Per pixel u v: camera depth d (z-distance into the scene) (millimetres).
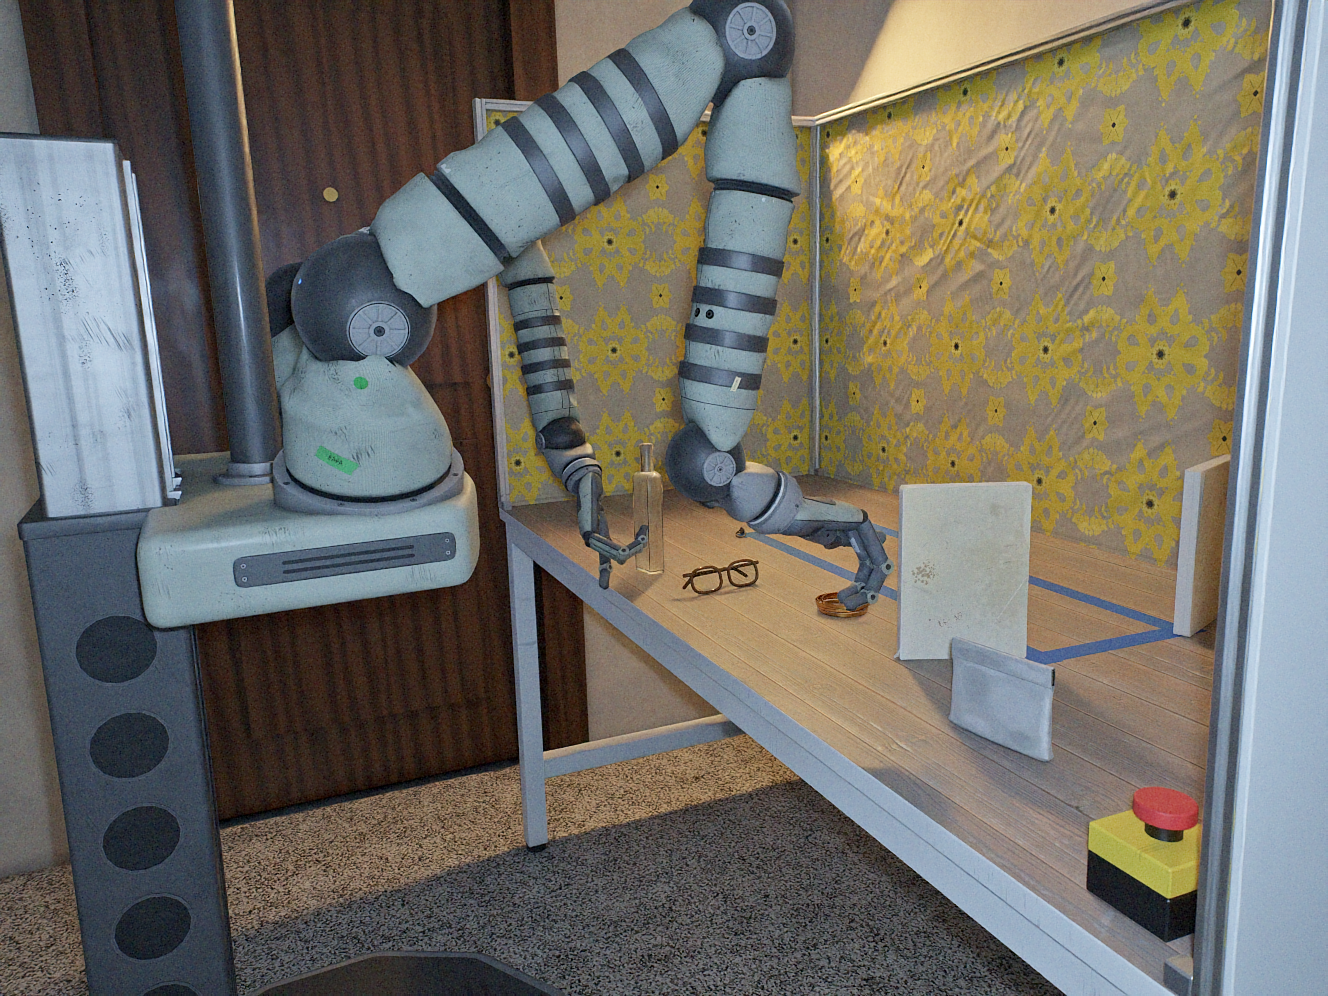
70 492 906
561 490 2206
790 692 1096
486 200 817
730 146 858
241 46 2198
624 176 858
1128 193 1546
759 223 873
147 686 946
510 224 832
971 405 1920
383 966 1494
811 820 2375
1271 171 509
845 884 2115
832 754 961
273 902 2115
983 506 1148
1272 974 592
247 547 826
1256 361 529
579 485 1545
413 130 2365
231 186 992
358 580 870
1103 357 1620
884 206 2109
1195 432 1480
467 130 2421
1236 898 569
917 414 2076
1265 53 1333
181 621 817
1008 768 909
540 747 2230
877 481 2231
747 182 870
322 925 2030
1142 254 1534
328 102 2283
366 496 874
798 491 971
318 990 1448
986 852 774
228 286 1006
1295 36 491
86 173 873
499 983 1448
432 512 891
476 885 2149
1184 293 1474
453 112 2394
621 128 826
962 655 983
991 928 785
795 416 2419
